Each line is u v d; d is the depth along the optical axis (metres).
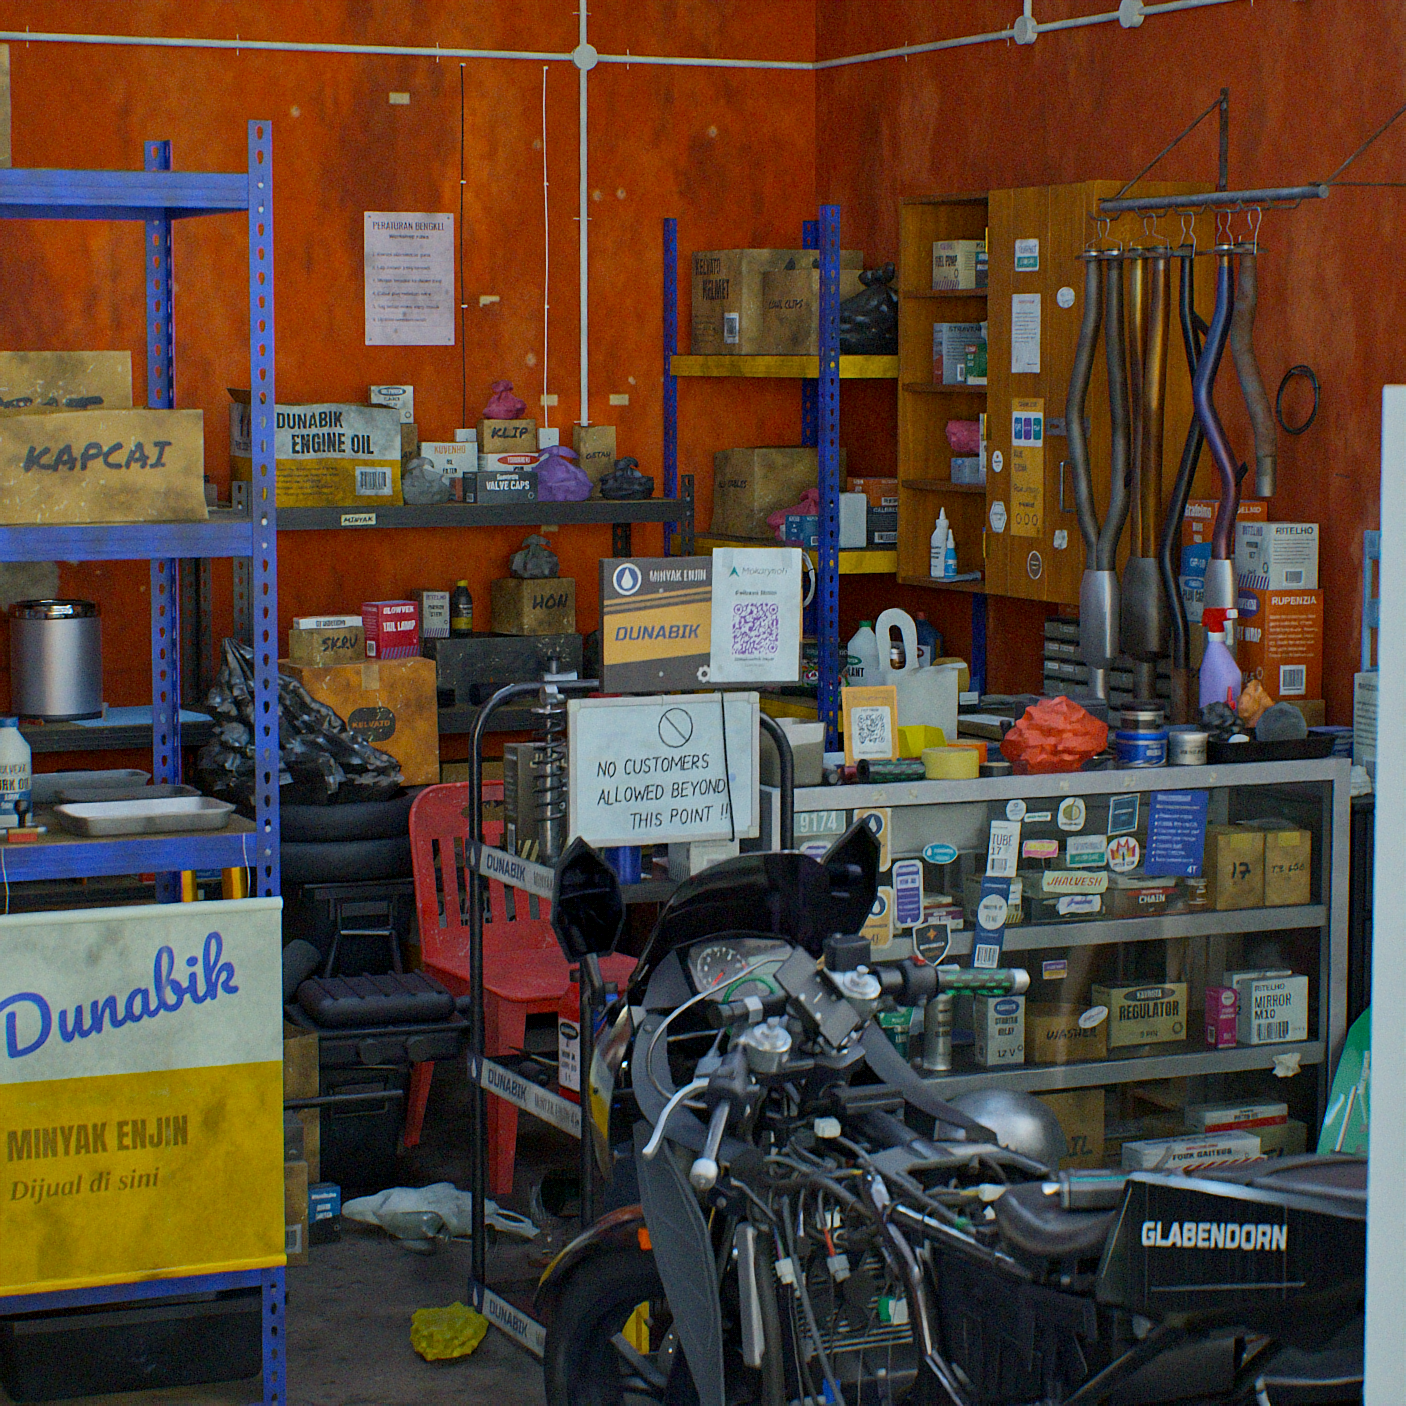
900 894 6.297
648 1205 4.639
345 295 9.274
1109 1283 3.728
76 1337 5.723
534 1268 6.802
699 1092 4.890
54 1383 5.733
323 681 8.109
